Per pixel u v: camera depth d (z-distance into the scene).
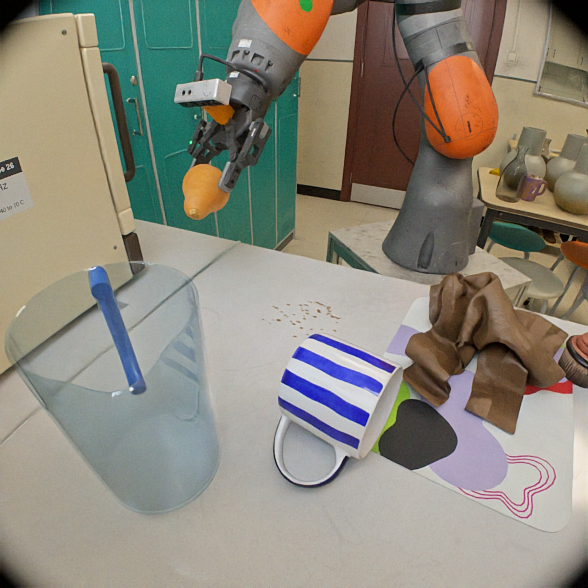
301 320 0.474
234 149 0.463
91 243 0.439
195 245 0.644
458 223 0.833
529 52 2.055
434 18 0.606
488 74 2.233
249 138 0.452
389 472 0.304
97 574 0.227
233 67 0.436
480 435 0.332
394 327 0.466
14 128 0.307
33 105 0.318
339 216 2.946
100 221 0.443
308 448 0.322
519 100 2.251
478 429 0.337
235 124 0.475
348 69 2.603
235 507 0.277
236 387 0.379
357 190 3.129
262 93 0.471
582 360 0.364
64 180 0.379
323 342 0.309
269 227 2.106
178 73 1.104
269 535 0.260
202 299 0.508
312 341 0.310
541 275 1.383
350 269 0.586
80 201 0.407
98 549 0.242
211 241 0.659
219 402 0.362
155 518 0.266
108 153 0.424
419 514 0.273
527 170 1.277
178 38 1.052
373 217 2.946
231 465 0.307
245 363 0.408
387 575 0.236
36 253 0.370
